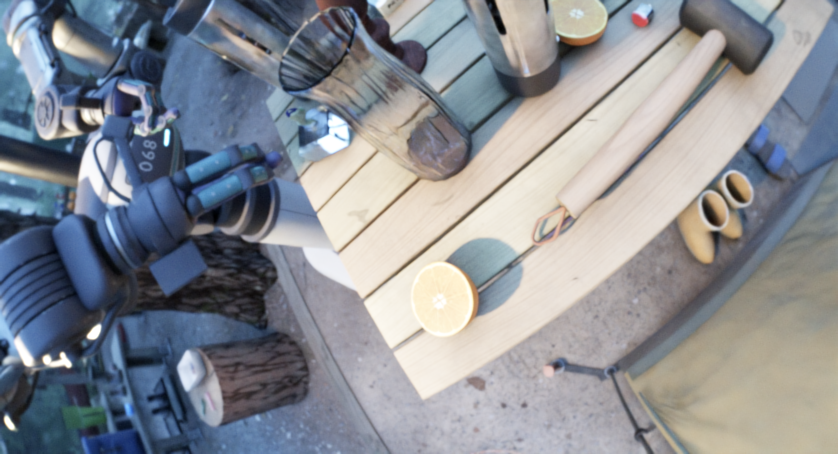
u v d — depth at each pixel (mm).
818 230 334
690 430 297
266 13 1579
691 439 281
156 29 3521
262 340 1235
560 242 289
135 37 3285
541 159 307
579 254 280
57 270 93
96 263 104
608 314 832
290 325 1359
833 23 415
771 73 194
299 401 1263
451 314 290
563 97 304
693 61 207
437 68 375
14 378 80
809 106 536
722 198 592
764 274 446
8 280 65
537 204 304
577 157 292
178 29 260
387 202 378
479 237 325
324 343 1249
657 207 252
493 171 328
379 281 368
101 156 291
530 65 260
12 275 67
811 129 537
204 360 951
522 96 318
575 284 278
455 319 287
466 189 338
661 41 259
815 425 116
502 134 328
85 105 174
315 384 1255
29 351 67
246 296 1380
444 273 300
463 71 362
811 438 109
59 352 84
